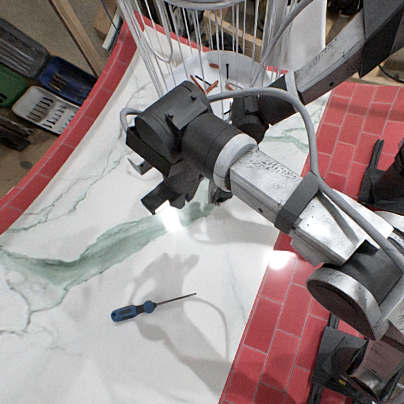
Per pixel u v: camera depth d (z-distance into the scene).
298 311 0.595
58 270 0.638
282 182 0.220
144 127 0.250
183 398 0.538
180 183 0.356
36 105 1.173
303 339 0.574
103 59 2.002
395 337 0.228
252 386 0.544
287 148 0.755
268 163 0.229
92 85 1.223
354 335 0.575
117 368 0.559
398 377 0.370
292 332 0.579
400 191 0.625
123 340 0.579
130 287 0.620
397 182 0.597
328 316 0.590
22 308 0.608
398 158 0.580
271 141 0.764
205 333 0.581
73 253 0.653
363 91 0.822
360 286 0.191
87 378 0.554
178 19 1.930
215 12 0.450
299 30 1.027
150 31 0.916
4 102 1.140
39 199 0.709
